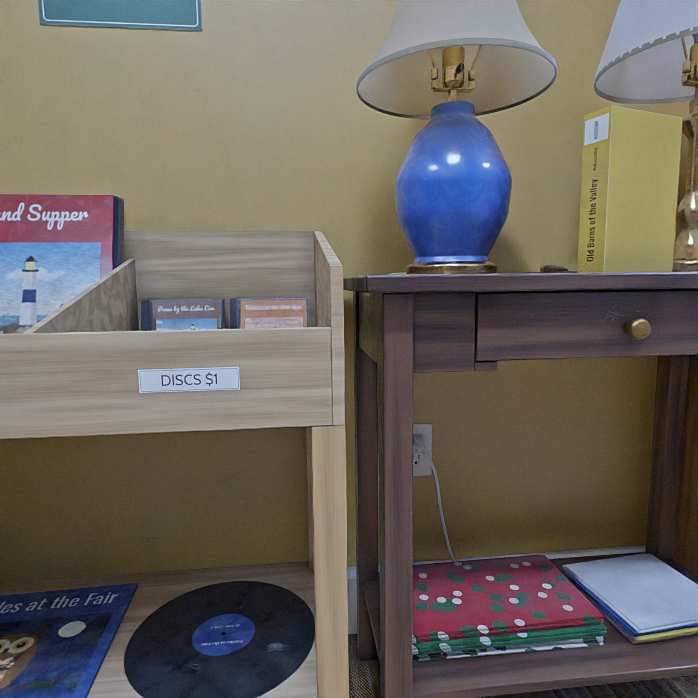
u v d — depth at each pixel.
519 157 1.023
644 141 0.709
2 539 1.003
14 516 1.000
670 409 1.026
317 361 0.586
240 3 0.932
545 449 1.107
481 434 1.087
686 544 1.110
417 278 0.618
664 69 0.916
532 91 0.840
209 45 0.935
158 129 0.943
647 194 0.723
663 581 0.941
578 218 1.052
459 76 0.782
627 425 1.122
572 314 0.675
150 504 1.027
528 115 1.015
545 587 0.893
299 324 0.941
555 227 1.049
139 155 0.945
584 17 1.004
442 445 1.080
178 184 0.958
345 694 0.642
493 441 1.092
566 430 1.107
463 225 0.748
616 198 0.701
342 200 0.995
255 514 1.053
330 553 0.617
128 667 0.765
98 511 1.017
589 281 0.642
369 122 0.983
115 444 1.004
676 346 0.697
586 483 1.128
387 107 0.908
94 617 0.876
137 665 0.769
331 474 0.605
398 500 0.676
